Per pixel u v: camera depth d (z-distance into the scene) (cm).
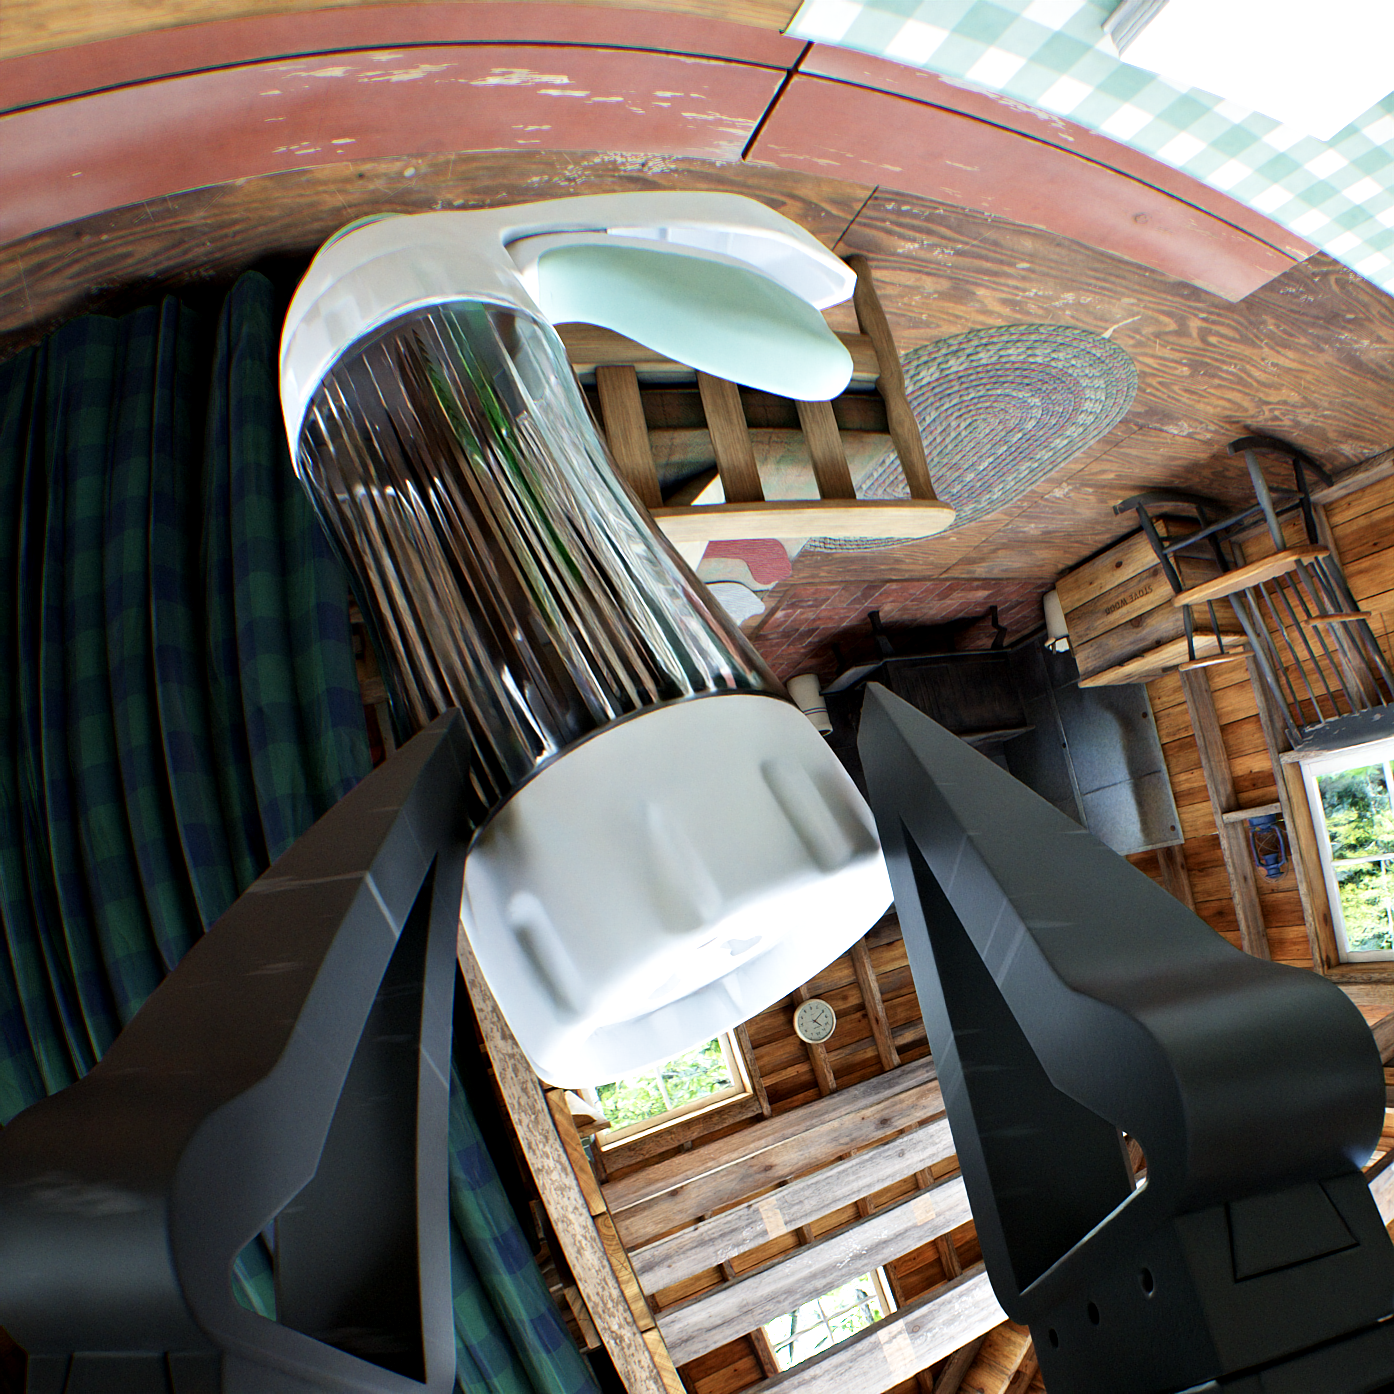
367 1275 7.1
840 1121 374.6
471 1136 86.2
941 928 9.6
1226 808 365.0
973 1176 9.7
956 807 8.3
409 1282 7.2
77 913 57.4
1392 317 150.2
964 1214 267.3
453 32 24.2
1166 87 27.9
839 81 42.7
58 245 32.1
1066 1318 8.0
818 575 267.2
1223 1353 5.4
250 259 56.8
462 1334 84.1
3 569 46.1
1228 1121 5.6
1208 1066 5.6
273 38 16.5
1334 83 24.9
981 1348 484.9
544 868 8.7
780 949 14.1
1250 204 39.4
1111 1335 7.0
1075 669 398.0
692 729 9.1
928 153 54.4
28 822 53.9
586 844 8.6
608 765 8.7
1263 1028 5.9
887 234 106.9
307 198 52.8
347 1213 7.2
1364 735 289.0
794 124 46.8
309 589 69.6
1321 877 342.4
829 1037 448.5
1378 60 22.5
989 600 345.2
